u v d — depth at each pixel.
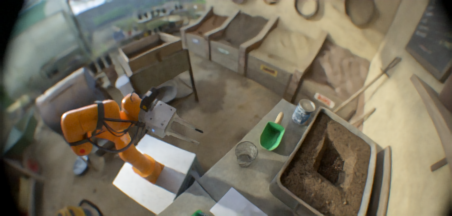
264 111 1.859
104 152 1.308
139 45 1.436
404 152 0.341
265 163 0.572
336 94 1.477
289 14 1.960
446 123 0.087
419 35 0.369
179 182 0.647
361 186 0.369
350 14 1.305
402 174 0.297
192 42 2.868
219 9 2.865
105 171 1.174
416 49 0.398
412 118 0.363
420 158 0.240
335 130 0.549
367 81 1.336
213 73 2.446
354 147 0.486
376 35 1.194
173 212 0.423
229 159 0.583
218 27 2.732
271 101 1.993
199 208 0.443
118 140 0.478
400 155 0.359
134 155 0.489
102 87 1.079
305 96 1.754
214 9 2.958
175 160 0.727
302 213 0.391
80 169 1.072
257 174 0.540
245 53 2.040
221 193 0.486
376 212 0.299
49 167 0.998
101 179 1.103
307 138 0.525
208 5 2.988
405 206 0.208
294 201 0.379
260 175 0.537
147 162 0.587
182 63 1.436
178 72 1.463
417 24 0.388
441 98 0.136
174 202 0.449
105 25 8.129
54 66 2.241
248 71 2.252
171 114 0.452
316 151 0.484
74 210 0.641
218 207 0.449
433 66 0.251
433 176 0.157
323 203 0.350
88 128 0.290
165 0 12.912
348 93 1.494
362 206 0.314
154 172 0.616
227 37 2.519
